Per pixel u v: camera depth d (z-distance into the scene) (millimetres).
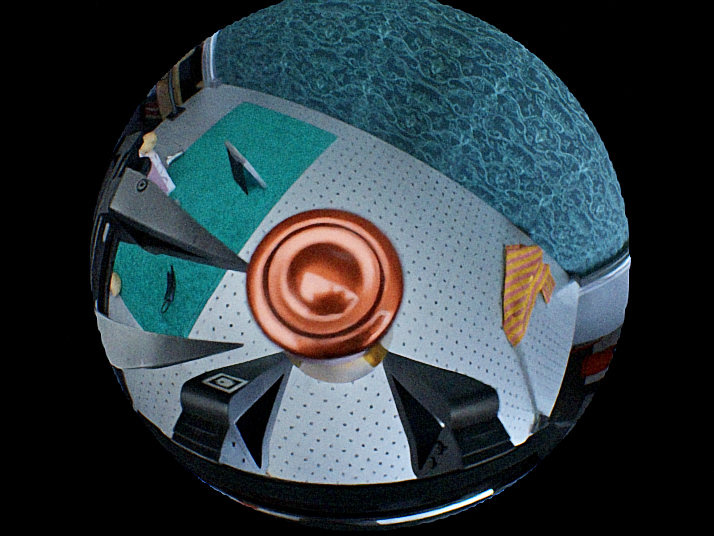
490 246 544
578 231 453
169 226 72
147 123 1166
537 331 495
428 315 457
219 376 72
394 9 249
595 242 427
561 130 298
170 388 309
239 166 392
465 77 341
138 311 335
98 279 70
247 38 391
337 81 481
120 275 342
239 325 386
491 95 345
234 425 58
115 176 64
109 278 72
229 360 361
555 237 525
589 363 1187
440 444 62
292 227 59
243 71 525
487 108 376
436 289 478
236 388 66
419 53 339
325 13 297
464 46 277
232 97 572
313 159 525
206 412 54
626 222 258
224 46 419
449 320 461
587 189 349
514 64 248
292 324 51
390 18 279
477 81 335
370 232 59
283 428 339
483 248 537
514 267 531
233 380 72
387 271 55
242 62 489
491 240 551
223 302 392
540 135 347
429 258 501
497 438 51
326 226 60
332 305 53
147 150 299
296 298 53
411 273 479
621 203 252
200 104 546
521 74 259
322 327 51
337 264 56
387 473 334
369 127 573
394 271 55
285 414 349
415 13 244
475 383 74
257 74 527
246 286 52
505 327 477
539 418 405
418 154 576
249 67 506
